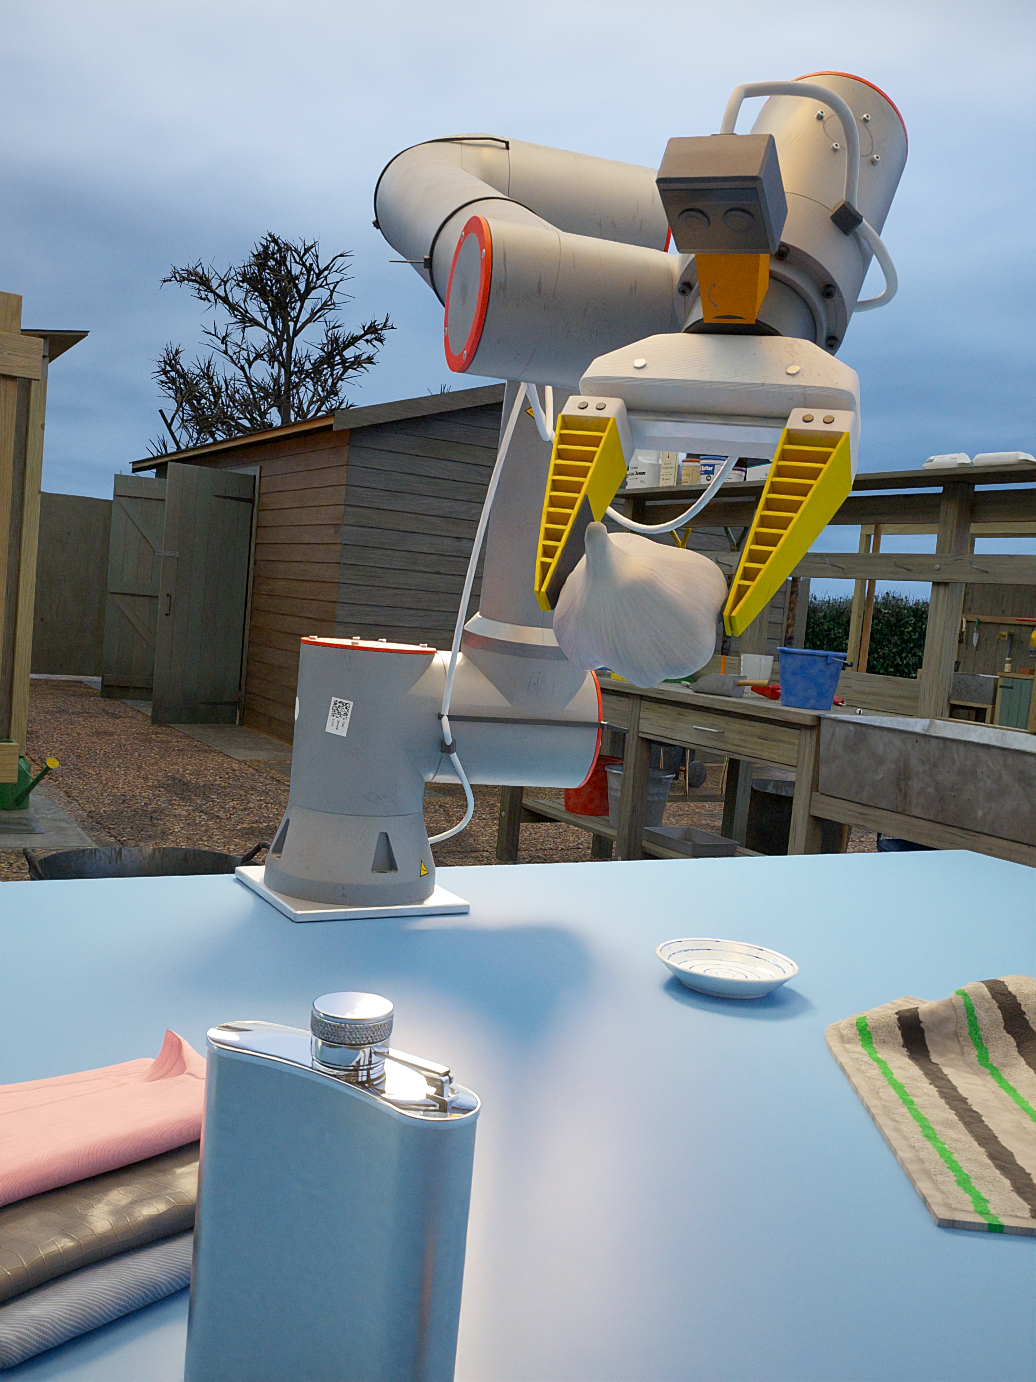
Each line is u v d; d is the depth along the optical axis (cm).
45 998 75.6
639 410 52.9
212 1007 76.6
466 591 100.0
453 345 66.0
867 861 146.6
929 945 108.5
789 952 101.9
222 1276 37.2
